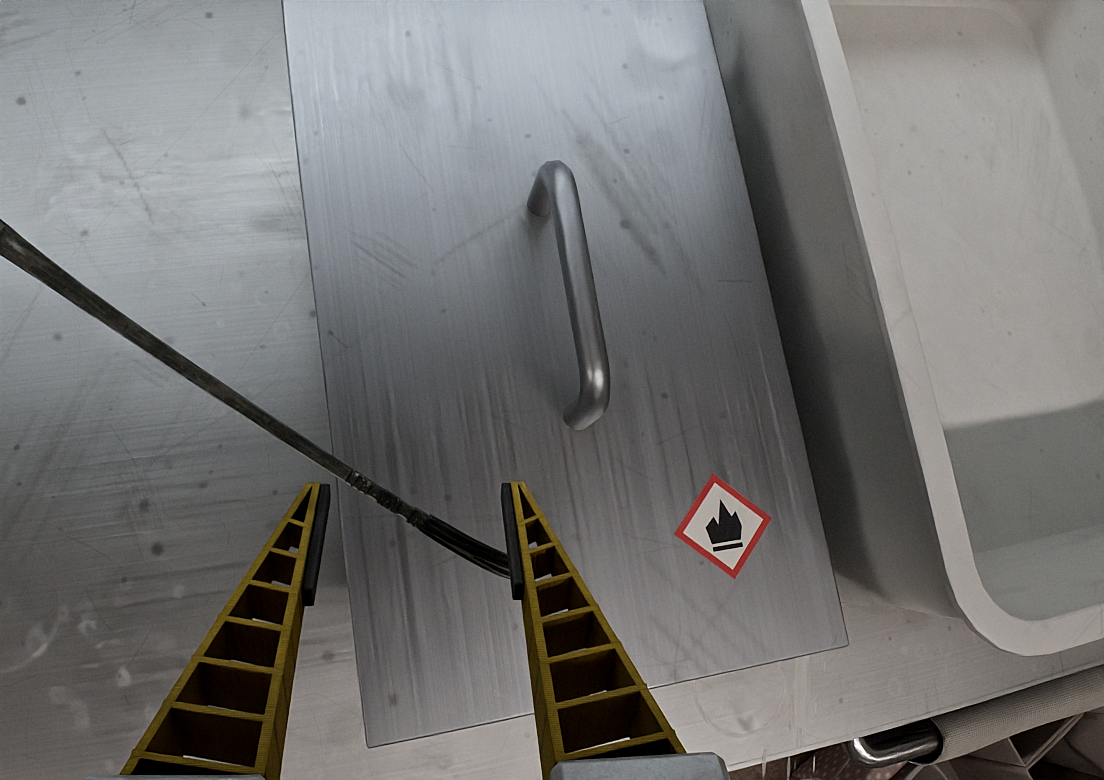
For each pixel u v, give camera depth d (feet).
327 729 1.067
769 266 1.182
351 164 0.938
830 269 1.016
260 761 0.378
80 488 1.072
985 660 1.265
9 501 1.051
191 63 1.229
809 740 1.185
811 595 0.931
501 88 0.996
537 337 0.936
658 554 0.907
